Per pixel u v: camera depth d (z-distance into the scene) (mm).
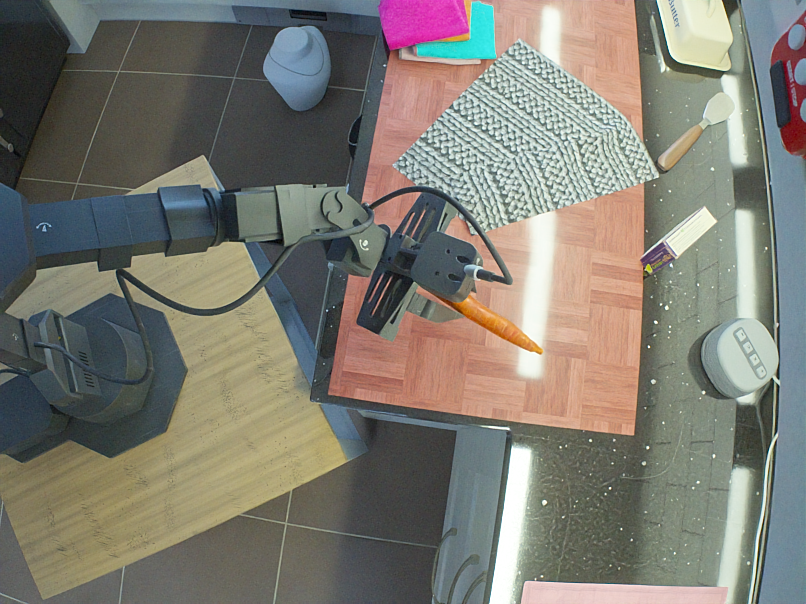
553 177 735
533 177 729
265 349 718
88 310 717
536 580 614
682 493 639
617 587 610
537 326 689
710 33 741
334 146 1754
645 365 679
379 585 1438
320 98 1768
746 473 644
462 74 778
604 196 734
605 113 766
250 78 1818
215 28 1873
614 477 645
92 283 736
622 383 673
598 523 631
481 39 781
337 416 1403
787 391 240
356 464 1519
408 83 772
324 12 1767
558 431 658
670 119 769
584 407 665
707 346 665
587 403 666
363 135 751
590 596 608
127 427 680
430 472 1516
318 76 1630
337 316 690
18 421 634
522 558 621
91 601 1398
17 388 644
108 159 1740
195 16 1856
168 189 402
